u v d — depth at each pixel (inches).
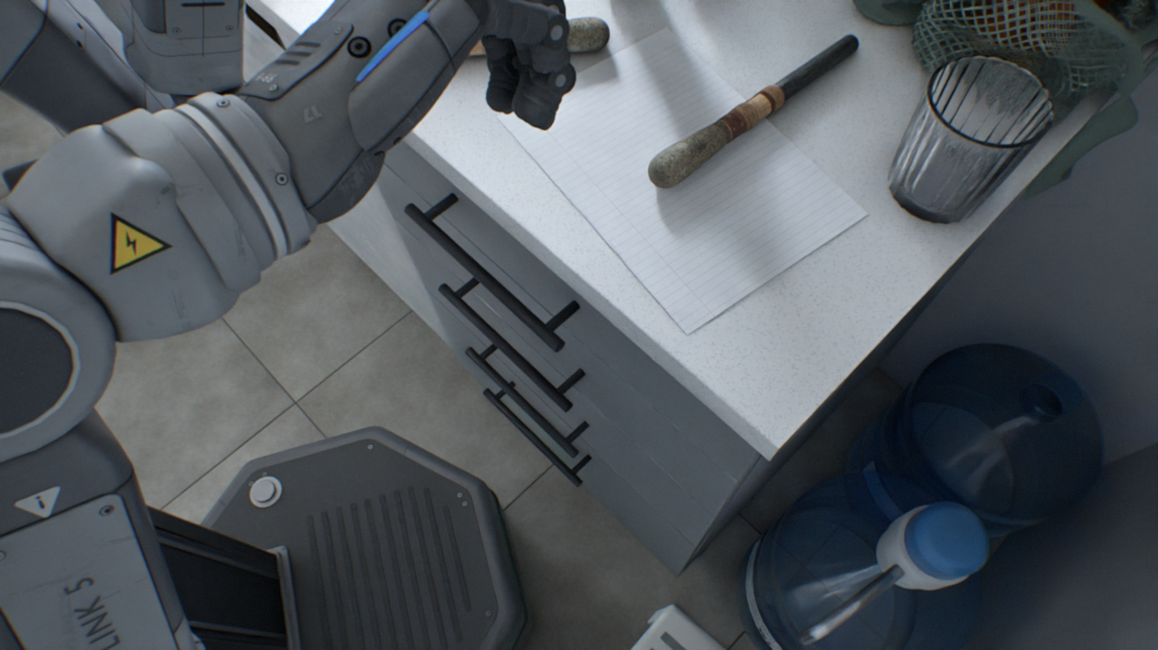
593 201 20.94
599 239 20.42
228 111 9.02
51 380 7.99
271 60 34.33
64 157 8.68
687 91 22.73
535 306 28.16
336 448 44.47
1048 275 39.07
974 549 28.54
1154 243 33.45
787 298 19.58
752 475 27.34
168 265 8.60
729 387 18.49
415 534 42.22
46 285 7.65
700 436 24.10
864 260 20.08
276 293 60.45
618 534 51.81
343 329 58.96
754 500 52.78
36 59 15.99
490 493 44.47
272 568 40.08
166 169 8.38
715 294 19.61
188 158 8.51
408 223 34.69
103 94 17.24
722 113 22.33
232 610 33.99
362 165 9.78
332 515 42.71
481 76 23.10
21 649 9.54
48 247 8.00
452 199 25.96
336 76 9.57
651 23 24.07
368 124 9.55
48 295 7.69
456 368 57.41
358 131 9.55
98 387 8.51
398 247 42.30
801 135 21.99
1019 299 41.71
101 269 8.09
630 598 49.94
